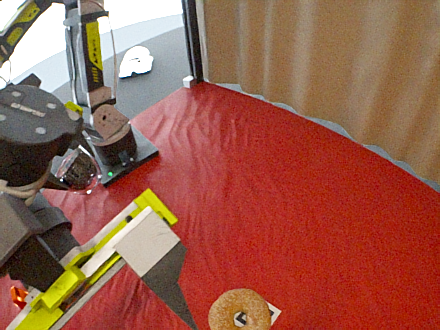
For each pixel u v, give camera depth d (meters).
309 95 0.602
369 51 0.423
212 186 0.540
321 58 0.510
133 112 1.947
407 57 0.381
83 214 0.522
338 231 0.473
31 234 0.097
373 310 0.391
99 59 0.390
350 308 0.397
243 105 0.689
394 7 0.303
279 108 0.677
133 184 0.556
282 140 0.606
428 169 0.509
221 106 0.690
